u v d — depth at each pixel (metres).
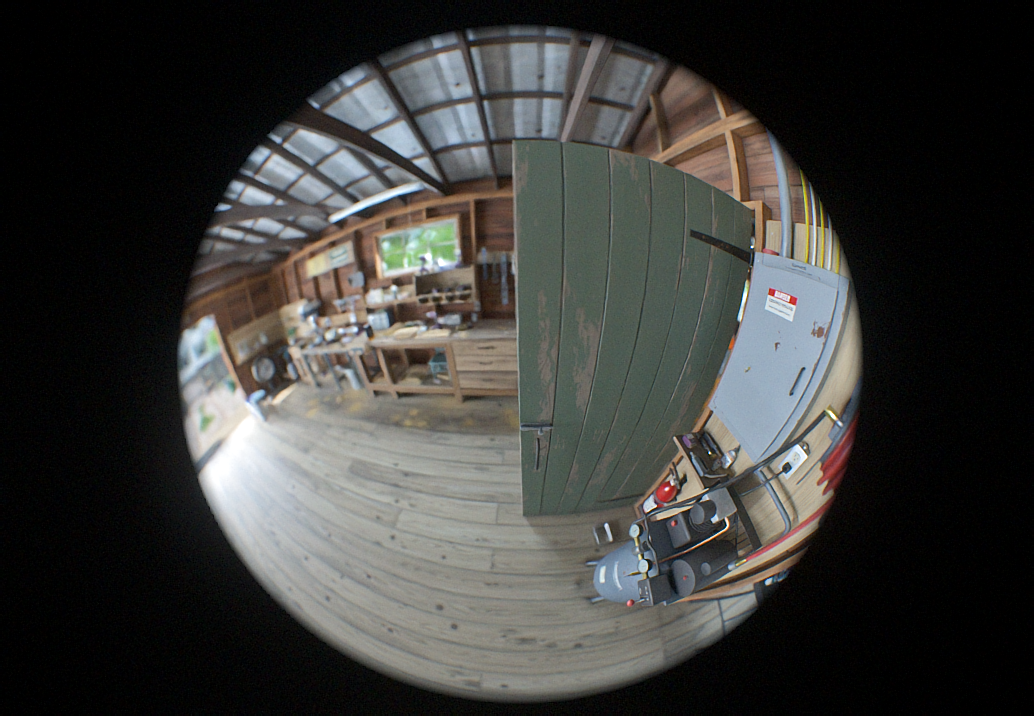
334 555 0.720
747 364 0.418
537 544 1.093
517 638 0.483
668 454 0.920
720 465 0.496
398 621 0.458
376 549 0.901
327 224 1.838
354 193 1.470
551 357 0.634
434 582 0.790
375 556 0.849
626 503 1.236
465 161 1.448
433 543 1.053
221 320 1.039
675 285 0.500
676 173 0.323
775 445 0.277
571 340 0.605
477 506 1.365
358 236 2.050
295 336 2.741
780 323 0.275
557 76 0.459
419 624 0.484
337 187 1.171
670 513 0.810
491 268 2.349
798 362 0.217
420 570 0.848
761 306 0.340
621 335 0.591
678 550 0.396
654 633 0.332
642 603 0.279
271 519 0.650
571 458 0.893
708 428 0.687
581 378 0.670
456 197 1.833
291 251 1.966
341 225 1.909
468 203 1.944
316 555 0.639
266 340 2.168
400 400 2.539
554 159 0.354
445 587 0.771
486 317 2.667
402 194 1.757
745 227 0.349
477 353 2.161
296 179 0.737
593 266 0.496
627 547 0.594
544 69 0.406
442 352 2.845
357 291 2.467
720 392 0.544
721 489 0.372
